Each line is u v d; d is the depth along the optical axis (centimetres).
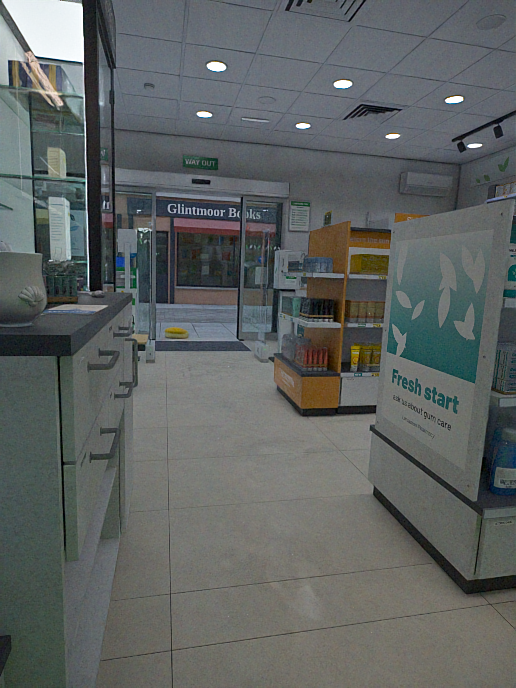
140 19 326.3
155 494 195.9
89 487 75.5
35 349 58.1
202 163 611.3
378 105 468.1
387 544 165.4
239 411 318.7
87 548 100.7
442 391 149.5
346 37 339.7
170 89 449.7
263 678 108.5
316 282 353.5
